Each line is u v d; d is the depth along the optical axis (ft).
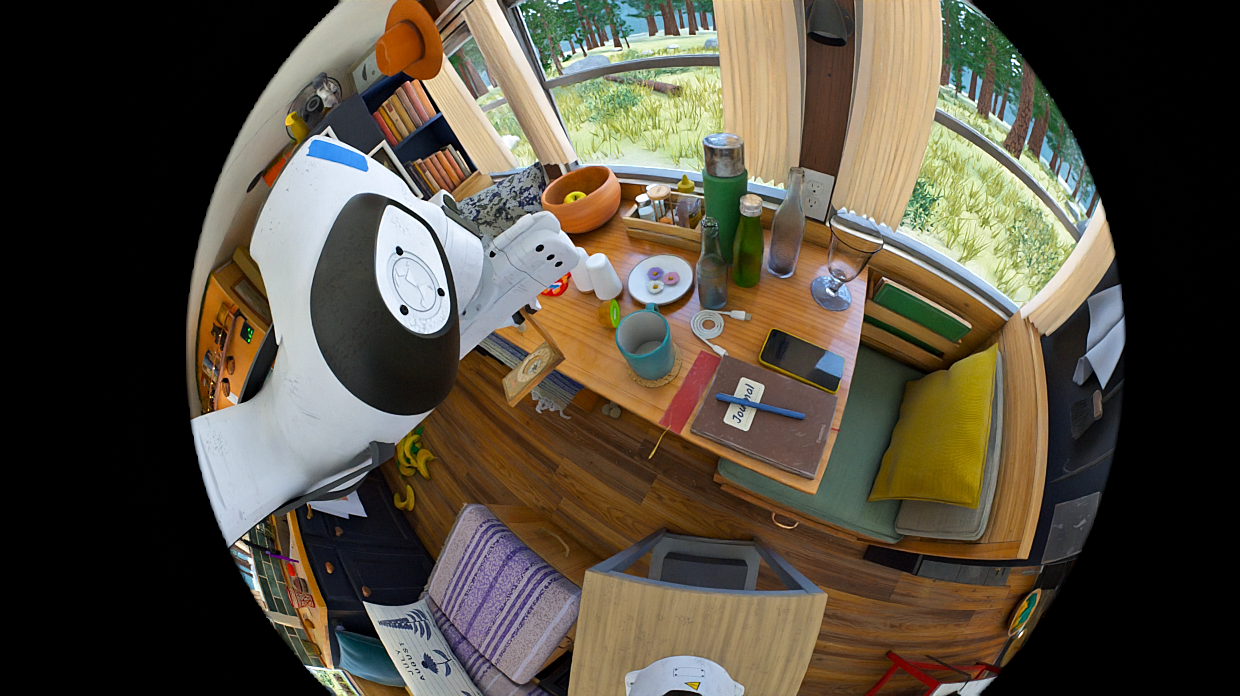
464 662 1.398
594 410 4.265
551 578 1.997
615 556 1.581
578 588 2.061
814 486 1.229
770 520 3.118
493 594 1.846
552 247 0.791
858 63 0.721
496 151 2.516
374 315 0.217
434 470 4.209
